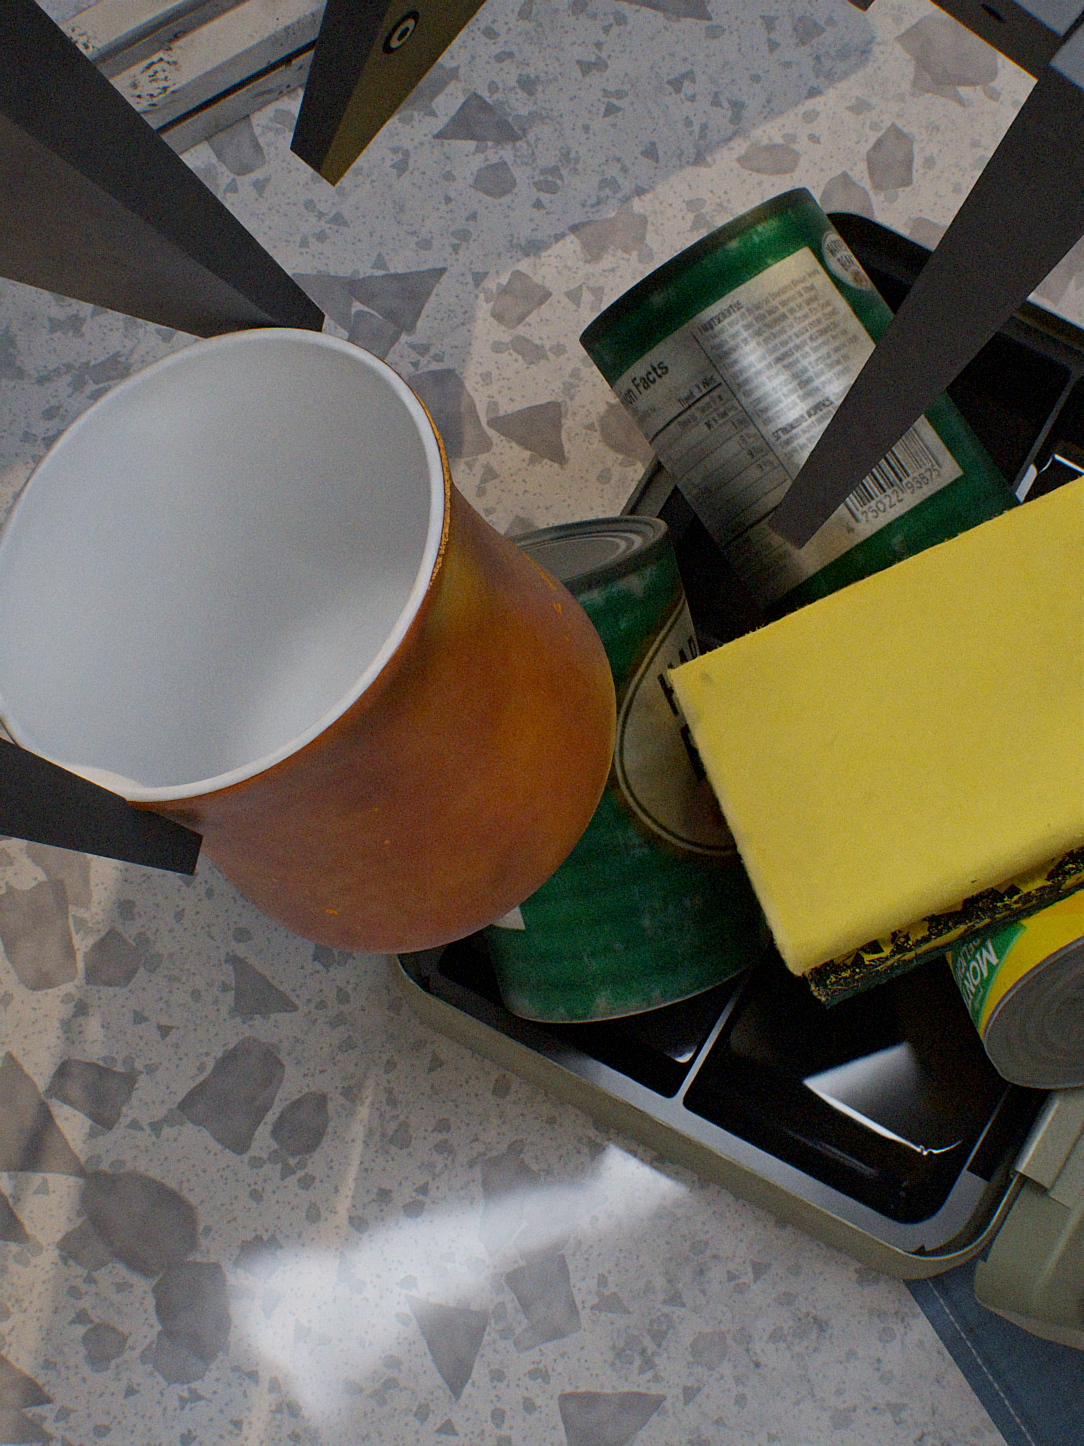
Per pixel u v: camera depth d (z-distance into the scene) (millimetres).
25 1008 857
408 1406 830
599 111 917
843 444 453
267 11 883
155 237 452
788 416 759
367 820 472
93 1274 839
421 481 493
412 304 903
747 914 772
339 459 502
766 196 910
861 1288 836
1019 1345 829
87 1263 840
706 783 760
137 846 455
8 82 416
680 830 753
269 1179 845
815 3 925
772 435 761
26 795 431
